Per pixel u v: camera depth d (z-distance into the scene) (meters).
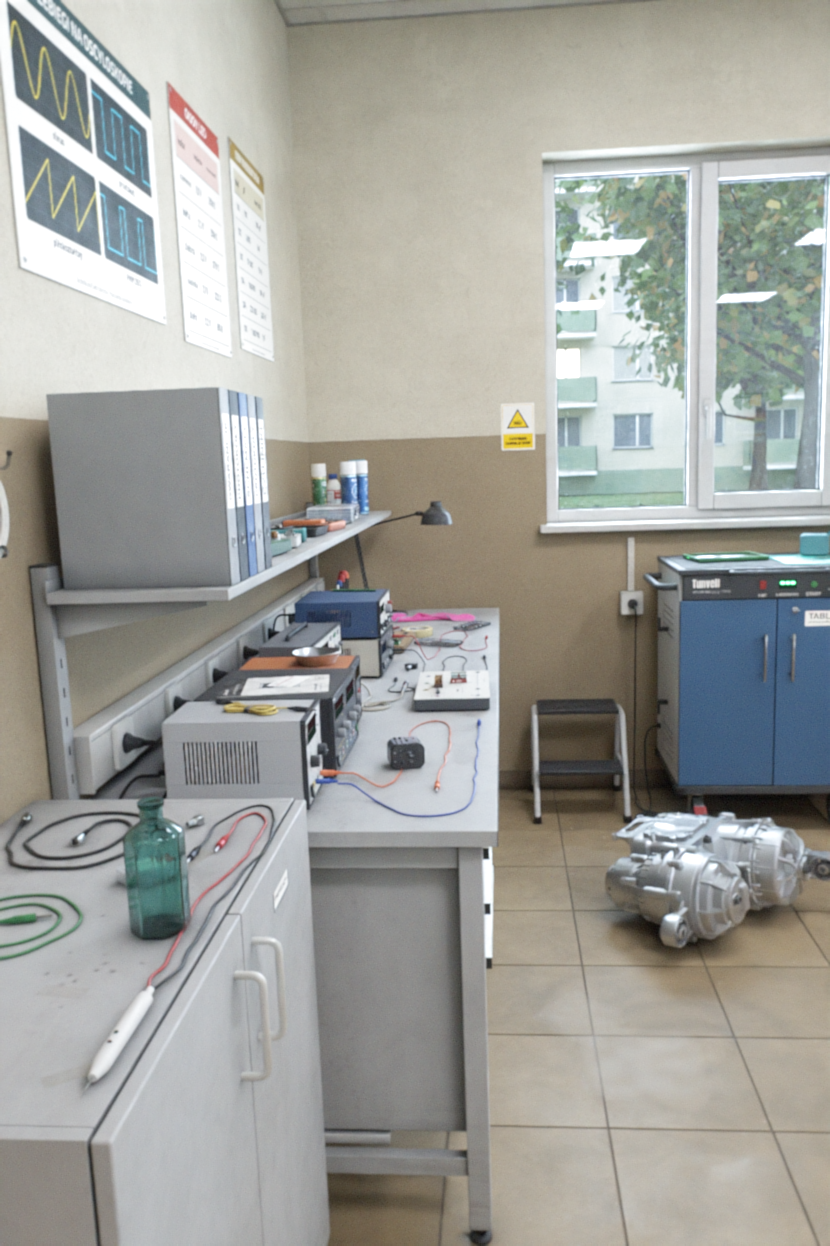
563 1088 2.157
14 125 1.569
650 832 2.933
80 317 1.815
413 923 1.688
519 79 3.669
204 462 1.566
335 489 3.750
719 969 2.629
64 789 1.649
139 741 1.801
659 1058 2.252
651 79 3.634
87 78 1.856
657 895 2.709
